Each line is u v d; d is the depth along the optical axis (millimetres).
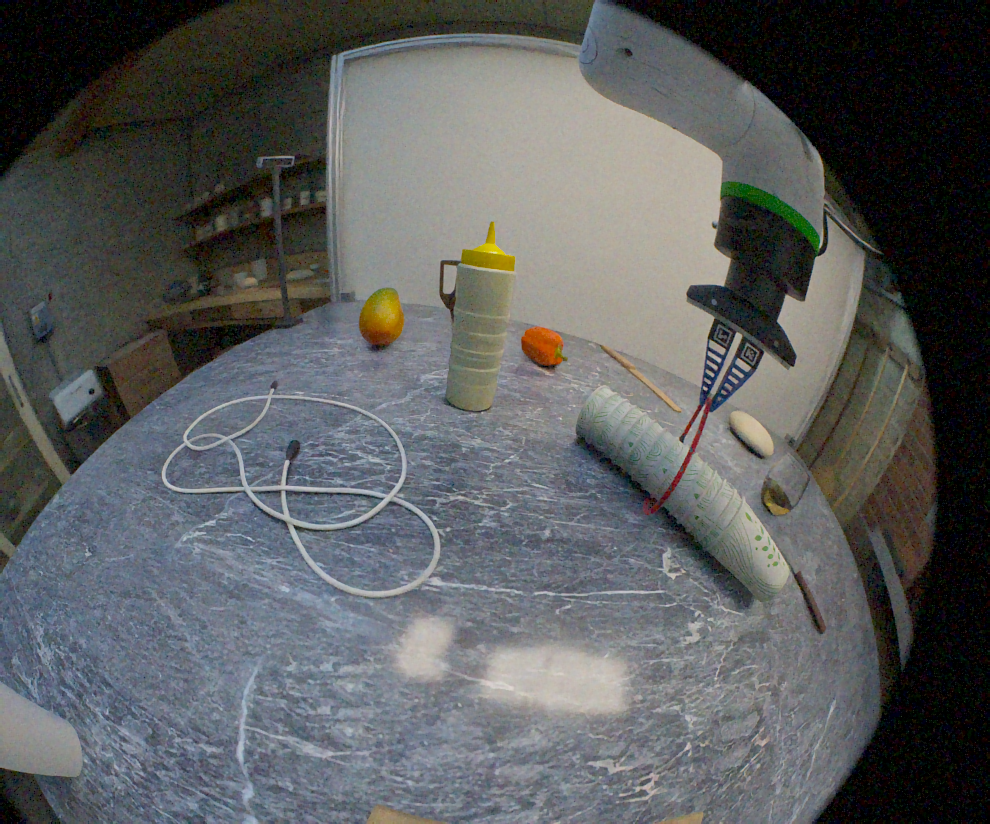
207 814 79
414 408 400
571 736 140
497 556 246
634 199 401
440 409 401
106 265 932
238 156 994
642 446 276
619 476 325
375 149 505
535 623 204
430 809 111
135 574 200
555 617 206
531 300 736
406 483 301
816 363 309
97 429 1014
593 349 689
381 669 179
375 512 266
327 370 483
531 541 257
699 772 86
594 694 160
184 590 200
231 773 109
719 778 71
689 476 235
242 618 193
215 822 76
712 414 523
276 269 1529
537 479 314
